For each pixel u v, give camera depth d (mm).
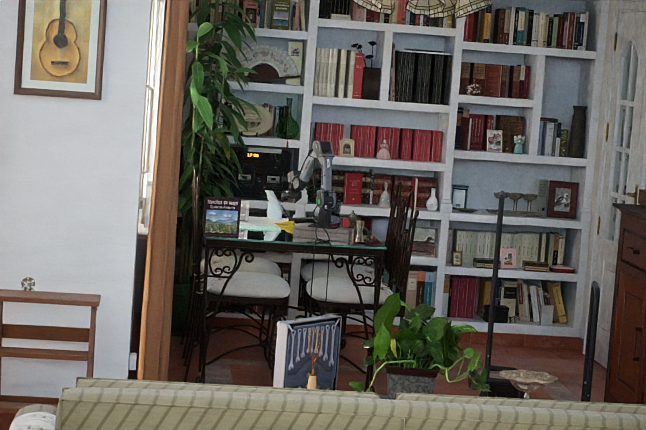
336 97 9769
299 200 9756
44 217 6929
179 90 7006
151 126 7886
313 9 9672
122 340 7017
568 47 9900
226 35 9645
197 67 9084
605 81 9829
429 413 4120
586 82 10060
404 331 5749
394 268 8667
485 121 10048
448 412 4133
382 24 9727
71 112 6894
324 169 8452
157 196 7091
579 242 9985
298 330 6623
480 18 9974
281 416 4065
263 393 4160
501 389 7756
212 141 9325
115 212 6956
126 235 6971
